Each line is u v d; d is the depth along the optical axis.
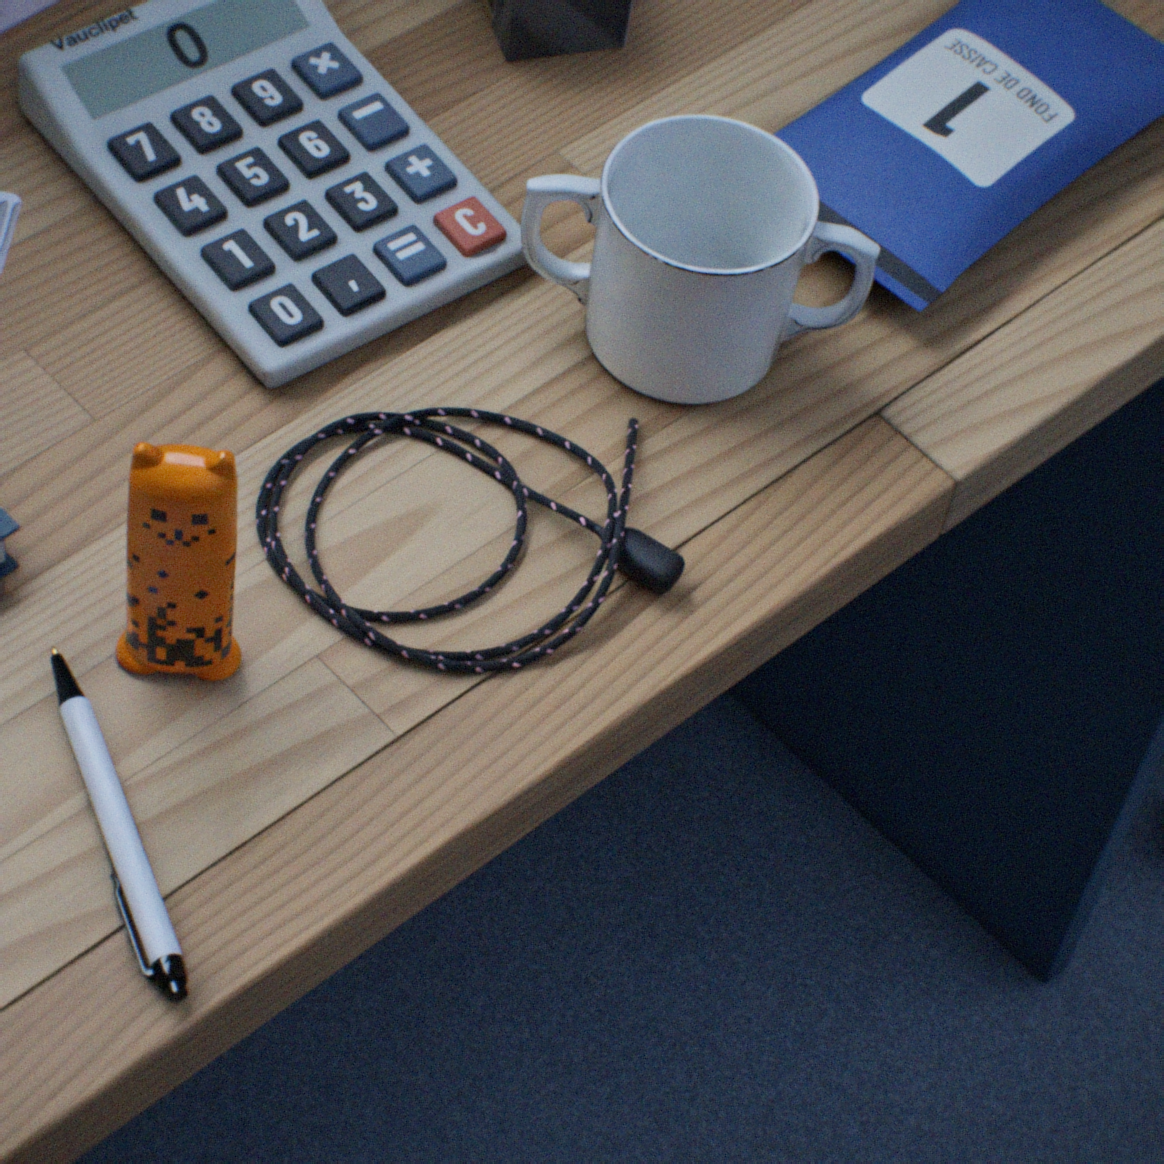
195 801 1.053
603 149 1.261
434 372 1.180
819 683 2.017
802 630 1.161
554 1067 1.922
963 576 1.846
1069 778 1.867
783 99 1.289
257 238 1.188
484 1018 1.937
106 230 1.205
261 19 1.246
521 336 1.195
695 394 1.173
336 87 1.233
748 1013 1.960
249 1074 1.896
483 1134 1.889
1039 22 1.287
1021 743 1.885
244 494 1.135
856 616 1.949
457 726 1.084
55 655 1.074
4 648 1.082
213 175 1.203
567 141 1.261
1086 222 1.265
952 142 1.237
